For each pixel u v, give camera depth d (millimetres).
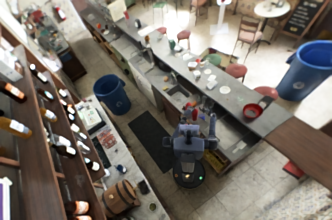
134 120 3415
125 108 3452
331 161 1329
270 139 1532
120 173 1945
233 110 1775
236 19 4183
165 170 2728
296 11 3002
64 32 5839
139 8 5862
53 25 4780
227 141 1794
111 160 2063
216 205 2302
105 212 1393
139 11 5750
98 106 2609
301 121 1540
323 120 2488
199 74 2078
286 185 2208
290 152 1436
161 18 5142
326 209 1233
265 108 1636
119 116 3582
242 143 1741
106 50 4818
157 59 2807
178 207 2412
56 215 719
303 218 1339
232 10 4385
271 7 2897
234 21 4164
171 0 5548
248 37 3114
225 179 2435
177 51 2463
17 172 892
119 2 3254
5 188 768
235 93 1873
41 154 918
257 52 3472
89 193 1134
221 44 3873
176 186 2563
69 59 4119
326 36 3096
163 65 2692
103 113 2504
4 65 1284
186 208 2379
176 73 2463
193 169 1631
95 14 4399
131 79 3921
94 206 1080
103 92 3378
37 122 1064
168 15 5123
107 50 4515
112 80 3281
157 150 2947
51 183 807
